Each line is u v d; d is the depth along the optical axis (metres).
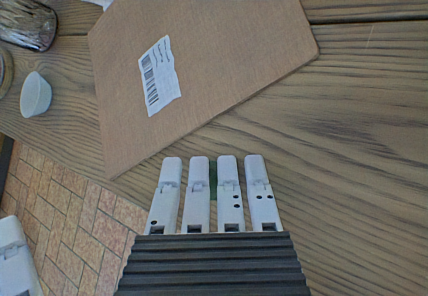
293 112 0.247
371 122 0.211
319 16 0.243
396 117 0.202
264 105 0.265
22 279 0.149
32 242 2.244
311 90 0.240
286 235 0.150
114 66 0.407
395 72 0.205
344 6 0.232
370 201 0.205
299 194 0.236
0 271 0.156
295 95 0.248
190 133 0.315
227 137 0.285
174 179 0.217
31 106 0.548
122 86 0.391
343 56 0.228
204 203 0.193
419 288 0.184
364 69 0.217
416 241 0.187
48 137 0.517
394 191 0.198
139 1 0.384
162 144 0.331
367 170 0.209
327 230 0.220
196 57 0.314
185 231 0.172
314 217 0.227
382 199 0.201
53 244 2.050
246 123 0.274
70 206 1.971
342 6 0.233
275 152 0.253
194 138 0.311
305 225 0.231
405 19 0.209
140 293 0.120
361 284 0.203
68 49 0.509
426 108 0.192
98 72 0.432
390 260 0.195
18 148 2.614
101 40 0.431
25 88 0.547
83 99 0.459
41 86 0.504
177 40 0.336
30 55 0.609
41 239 2.163
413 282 0.186
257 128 0.266
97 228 1.756
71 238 1.918
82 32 0.486
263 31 0.269
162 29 0.354
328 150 0.226
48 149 0.512
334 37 0.234
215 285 0.124
